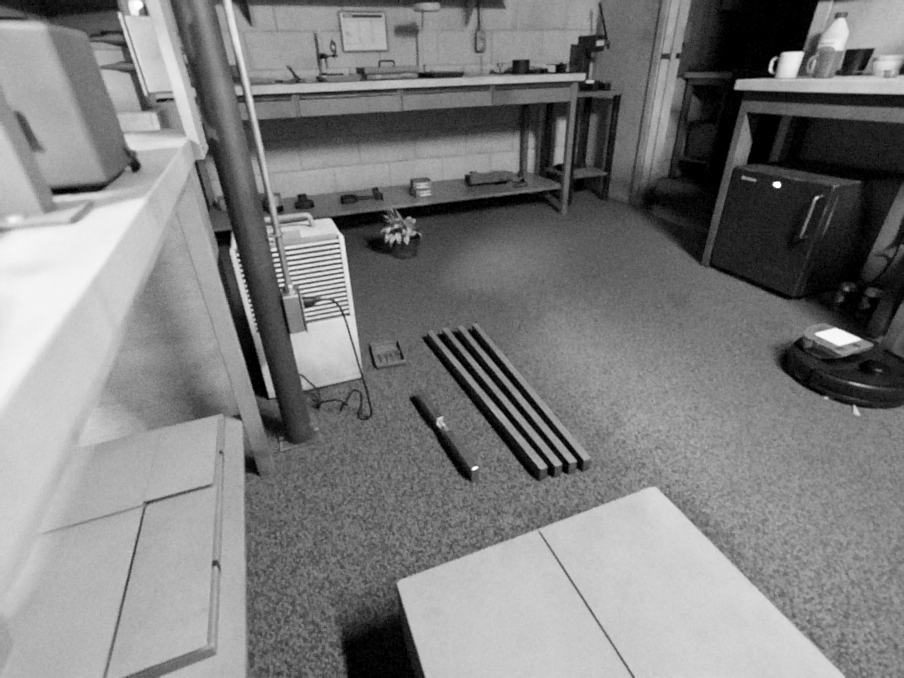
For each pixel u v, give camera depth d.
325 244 1.452
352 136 3.313
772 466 1.306
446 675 0.704
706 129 4.046
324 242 1.434
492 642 0.742
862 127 2.165
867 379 1.512
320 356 1.606
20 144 0.362
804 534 1.122
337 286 1.514
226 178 1.039
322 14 2.930
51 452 0.194
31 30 0.389
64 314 0.233
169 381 1.305
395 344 1.917
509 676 0.701
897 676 0.872
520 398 1.526
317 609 0.996
